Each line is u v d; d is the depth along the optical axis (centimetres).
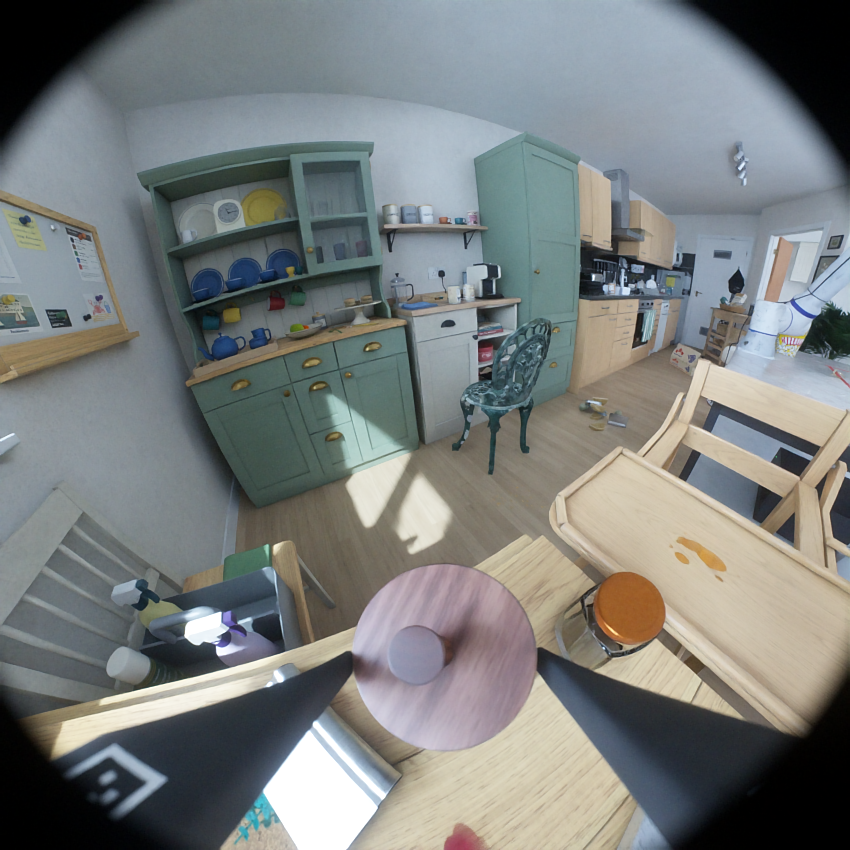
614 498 35.0
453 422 180.9
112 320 59.5
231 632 30.3
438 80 87.8
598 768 9.5
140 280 79.8
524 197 126.8
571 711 5.4
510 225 146.6
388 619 11.0
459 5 42.3
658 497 32.8
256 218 107.2
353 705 17.0
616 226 214.4
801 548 17.0
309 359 119.3
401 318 150.4
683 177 152.8
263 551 64.2
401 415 158.8
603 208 177.1
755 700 8.4
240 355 104.0
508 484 139.9
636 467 39.6
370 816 8.4
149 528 59.7
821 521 18.2
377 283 144.8
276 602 51.7
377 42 58.8
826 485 20.4
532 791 9.4
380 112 105.4
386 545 115.2
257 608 49.9
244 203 100.2
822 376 50.4
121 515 49.3
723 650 13.0
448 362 159.5
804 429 24.4
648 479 36.5
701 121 74.8
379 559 108.8
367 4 40.3
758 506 60.6
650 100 74.5
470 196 157.1
